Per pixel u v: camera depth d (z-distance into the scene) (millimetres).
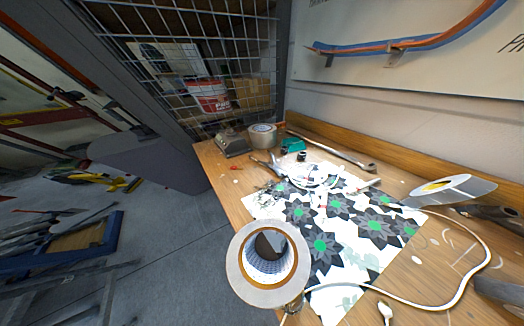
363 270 198
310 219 264
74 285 783
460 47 197
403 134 332
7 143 1355
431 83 239
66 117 1325
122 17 423
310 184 318
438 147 294
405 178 345
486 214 228
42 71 1217
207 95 486
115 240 961
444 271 195
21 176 1598
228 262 145
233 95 618
